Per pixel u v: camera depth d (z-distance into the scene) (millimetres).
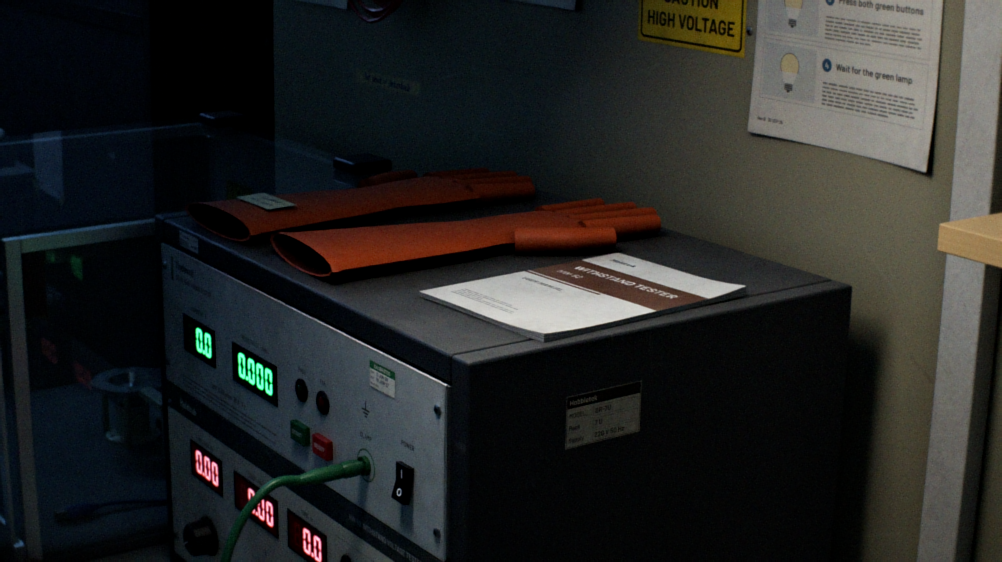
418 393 1155
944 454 1283
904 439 1350
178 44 3514
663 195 1567
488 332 1171
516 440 1142
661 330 1199
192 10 3543
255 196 1482
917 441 1338
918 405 1332
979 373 1250
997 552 1280
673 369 1215
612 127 1617
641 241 1444
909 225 1314
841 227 1378
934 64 1266
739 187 1477
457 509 1139
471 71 1808
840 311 1311
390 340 1184
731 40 1458
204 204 1456
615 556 1224
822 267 1404
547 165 1715
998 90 1190
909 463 1349
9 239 1493
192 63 3577
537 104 1715
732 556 1301
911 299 1323
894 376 1350
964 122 1221
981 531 1292
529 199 1605
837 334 1315
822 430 1331
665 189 1563
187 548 1500
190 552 1495
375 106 1990
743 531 1302
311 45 2103
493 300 1236
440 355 1130
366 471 1227
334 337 1247
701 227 1528
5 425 1527
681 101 1526
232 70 3639
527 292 1260
